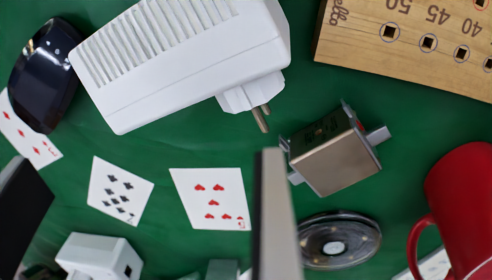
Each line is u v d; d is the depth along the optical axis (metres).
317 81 0.183
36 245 0.416
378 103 0.186
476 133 0.188
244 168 0.236
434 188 0.203
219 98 0.148
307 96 0.191
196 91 0.122
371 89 0.181
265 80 0.137
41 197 0.072
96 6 0.167
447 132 0.192
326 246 0.272
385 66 0.150
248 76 0.115
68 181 0.281
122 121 0.137
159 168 0.249
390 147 0.207
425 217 0.226
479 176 0.168
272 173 0.055
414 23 0.133
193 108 0.207
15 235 0.060
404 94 0.180
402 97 0.181
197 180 0.250
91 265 0.298
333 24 0.141
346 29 0.141
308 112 0.198
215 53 0.112
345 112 0.183
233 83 0.118
